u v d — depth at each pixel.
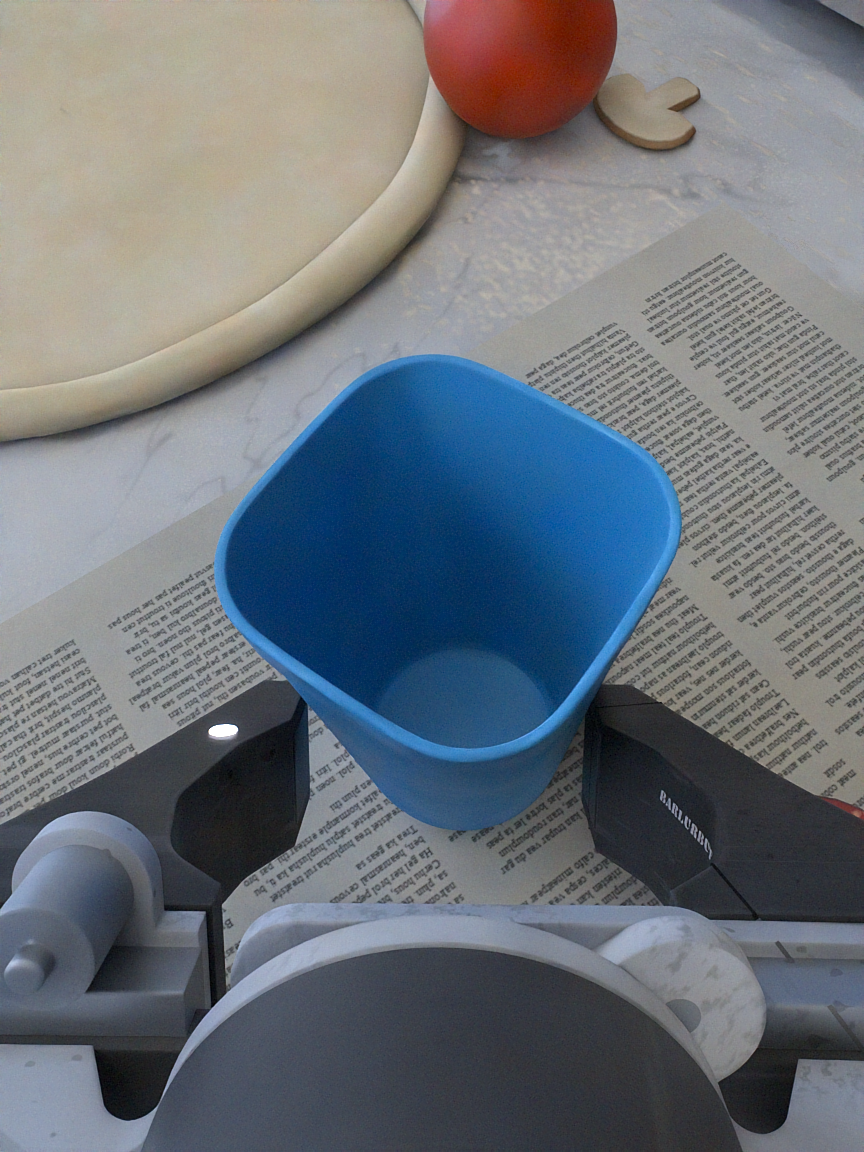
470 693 0.239
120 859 0.107
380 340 0.301
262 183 0.331
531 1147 0.062
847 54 0.353
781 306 0.297
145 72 0.363
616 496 0.165
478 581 0.219
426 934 0.083
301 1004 0.078
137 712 0.245
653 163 0.332
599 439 0.158
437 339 0.300
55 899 0.097
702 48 0.359
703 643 0.245
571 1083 0.068
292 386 0.295
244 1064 0.074
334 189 0.326
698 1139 0.071
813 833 0.131
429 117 0.329
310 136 0.340
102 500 0.278
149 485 0.280
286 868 0.225
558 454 0.168
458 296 0.307
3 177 0.340
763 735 0.233
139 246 0.320
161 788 0.143
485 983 0.077
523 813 0.227
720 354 0.289
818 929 0.111
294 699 0.179
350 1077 0.068
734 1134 0.081
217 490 0.278
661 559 0.145
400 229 0.308
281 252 0.313
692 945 0.086
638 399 0.283
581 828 0.225
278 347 0.302
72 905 0.097
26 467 0.286
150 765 0.151
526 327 0.299
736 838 0.129
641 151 0.335
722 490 0.266
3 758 0.241
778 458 0.270
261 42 0.368
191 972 0.106
